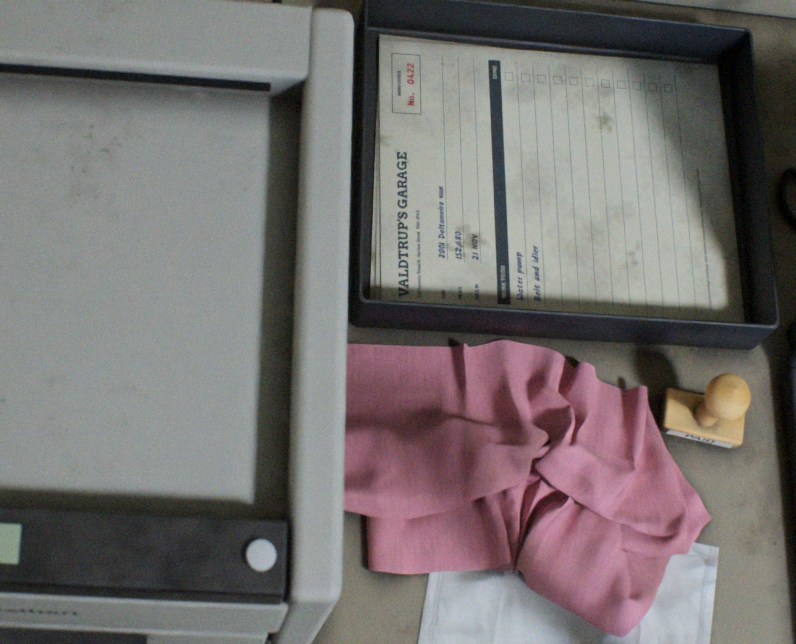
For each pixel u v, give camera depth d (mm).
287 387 799
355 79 1066
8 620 819
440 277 1015
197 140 842
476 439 950
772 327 995
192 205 828
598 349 1023
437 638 934
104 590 723
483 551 956
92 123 835
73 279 801
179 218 824
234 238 825
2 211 808
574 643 946
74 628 836
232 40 837
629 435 991
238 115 852
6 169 817
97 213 817
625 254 1045
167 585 722
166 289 808
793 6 1140
